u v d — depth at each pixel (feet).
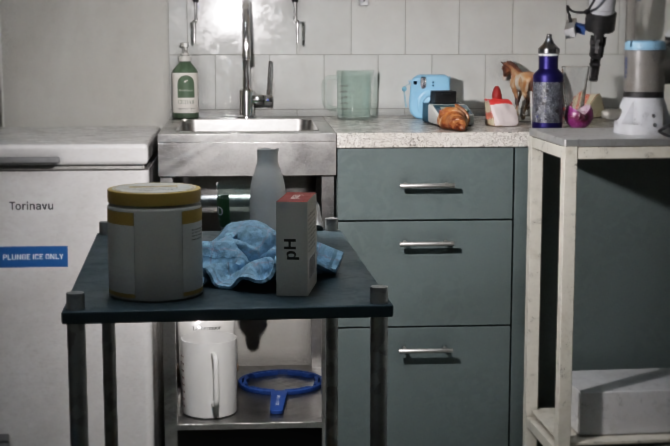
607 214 10.835
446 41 12.451
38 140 10.637
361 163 10.641
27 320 10.502
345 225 10.703
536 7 12.463
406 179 10.683
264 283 5.918
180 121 11.870
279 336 12.754
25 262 10.435
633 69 9.952
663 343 11.022
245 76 12.180
